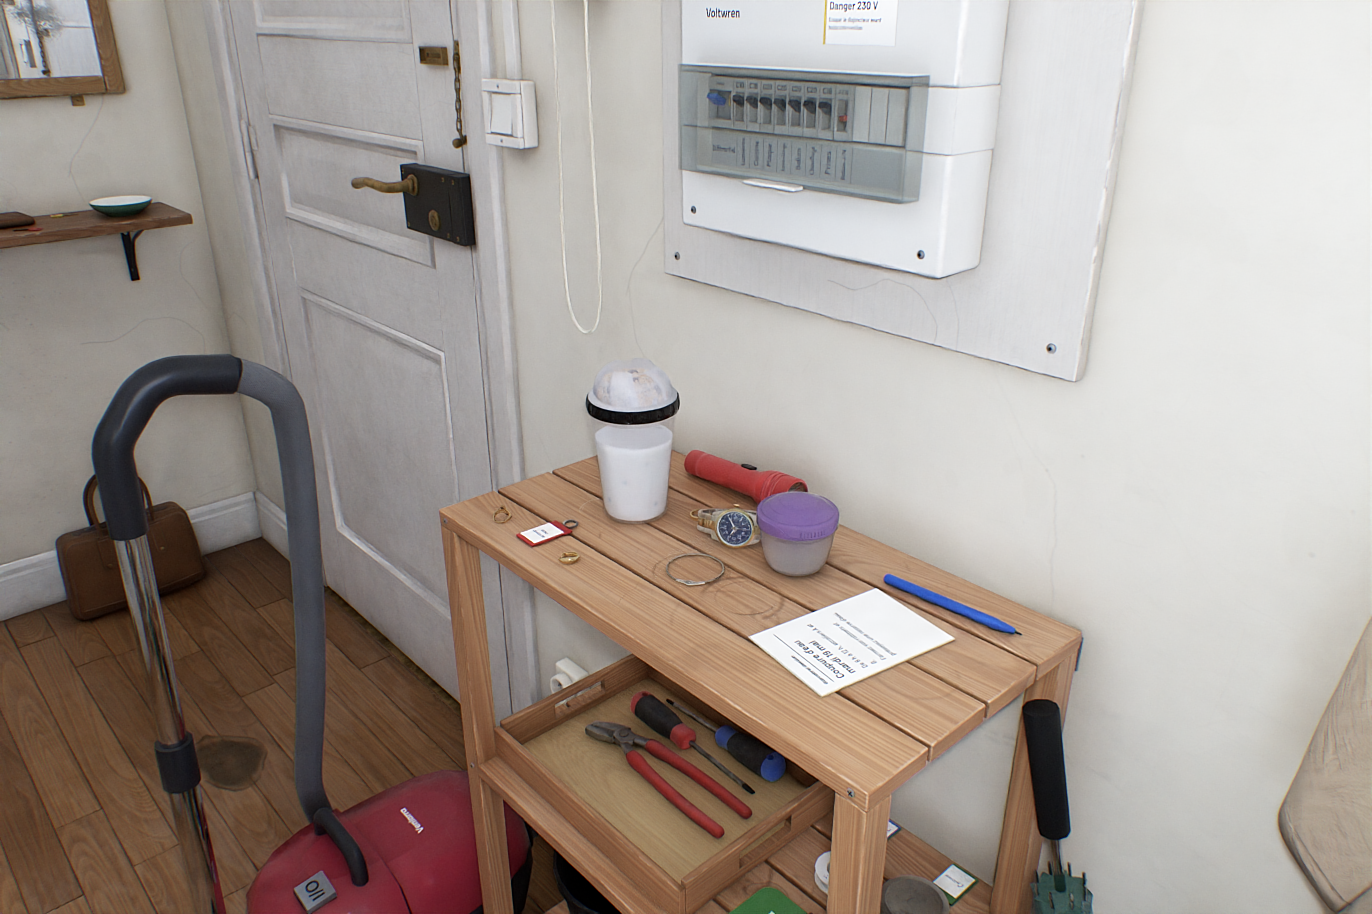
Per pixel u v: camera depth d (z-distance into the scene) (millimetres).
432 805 1490
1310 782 721
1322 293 704
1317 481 740
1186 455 807
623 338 1319
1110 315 822
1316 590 761
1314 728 790
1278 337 733
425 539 1979
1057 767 848
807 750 759
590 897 1393
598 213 1286
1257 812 844
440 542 1930
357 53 1643
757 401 1162
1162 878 931
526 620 1711
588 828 1120
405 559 2083
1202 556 820
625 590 968
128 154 2278
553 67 1273
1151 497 838
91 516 2367
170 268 2408
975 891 1063
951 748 1084
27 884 1660
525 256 1438
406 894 1363
